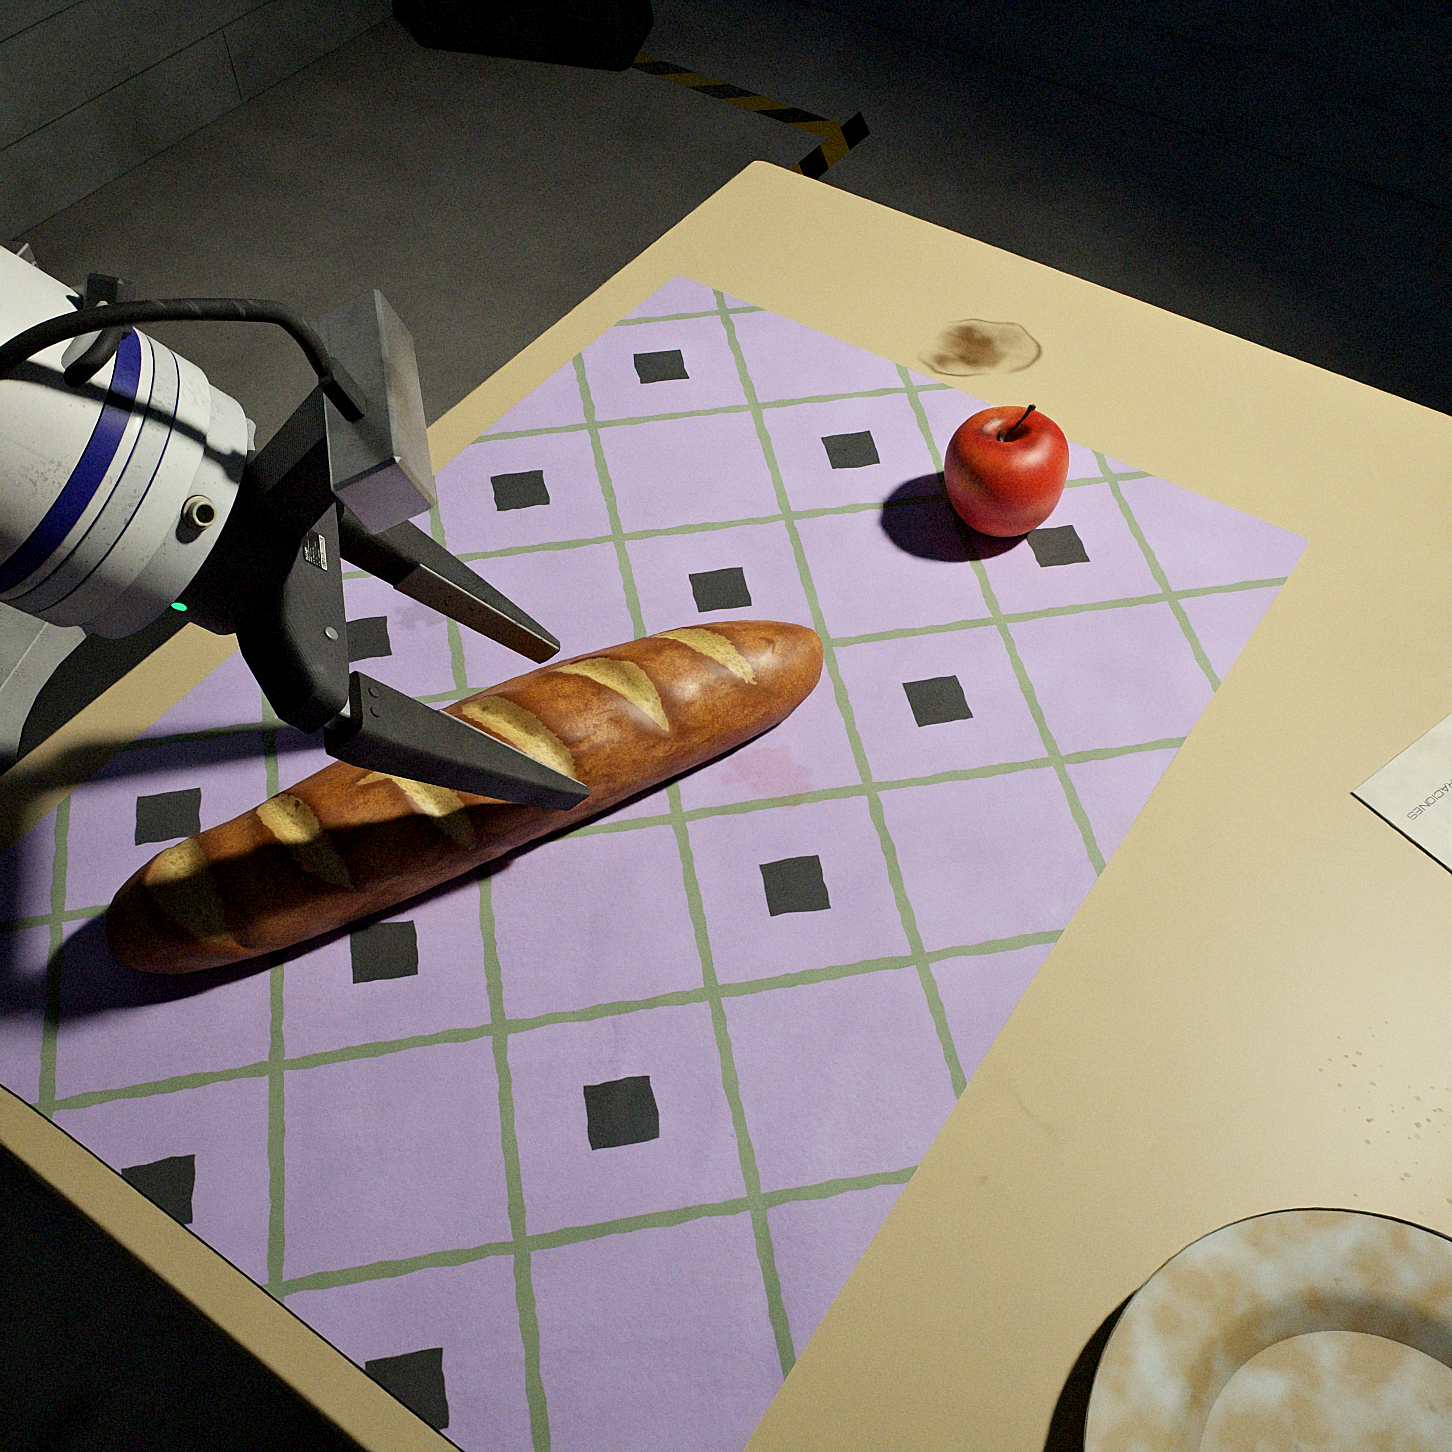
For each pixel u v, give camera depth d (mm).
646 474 790
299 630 503
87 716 689
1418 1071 577
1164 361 851
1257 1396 499
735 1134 561
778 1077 575
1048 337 865
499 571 745
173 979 602
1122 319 875
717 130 2404
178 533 458
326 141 2386
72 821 651
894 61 2541
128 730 684
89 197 2287
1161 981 602
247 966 606
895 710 689
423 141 2385
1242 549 754
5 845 645
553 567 747
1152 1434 482
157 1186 549
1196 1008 595
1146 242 2207
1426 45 2572
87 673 1104
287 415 1965
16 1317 1243
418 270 2167
